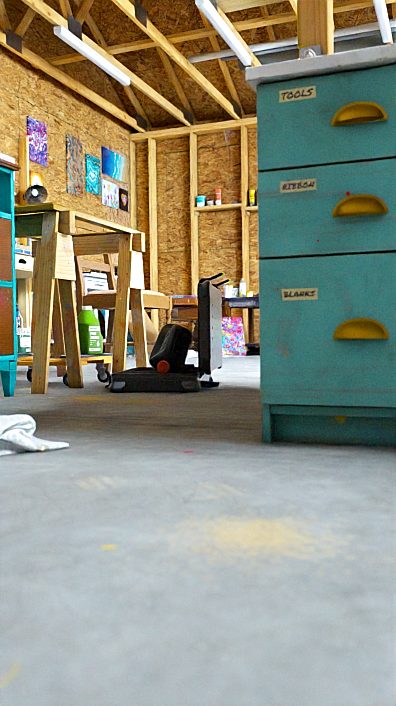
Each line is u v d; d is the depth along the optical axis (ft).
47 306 8.404
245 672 1.434
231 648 1.544
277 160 4.266
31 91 20.508
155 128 26.785
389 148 4.012
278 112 4.254
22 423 4.227
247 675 1.421
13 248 8.013
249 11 21.528
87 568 2.088
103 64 19.279
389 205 4.023
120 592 1.890
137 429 5.115
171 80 24.752
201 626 1.663
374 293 4.071
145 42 19.016
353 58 4.009
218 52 19.979
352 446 4.228
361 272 4.095
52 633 1.634
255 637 1.598
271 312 4.311
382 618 1.693
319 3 6.354
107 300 11.665
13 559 2.180
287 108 4.232
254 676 1.416
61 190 22.079
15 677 1.424
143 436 4.763
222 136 25.762
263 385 4.346
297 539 2.351
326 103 4.141
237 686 1.377
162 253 26.839
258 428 5.079
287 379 4.286
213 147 25.908
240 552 2.221
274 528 2.487
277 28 21.962
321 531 2.441
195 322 21.766
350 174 4.101
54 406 6.842
